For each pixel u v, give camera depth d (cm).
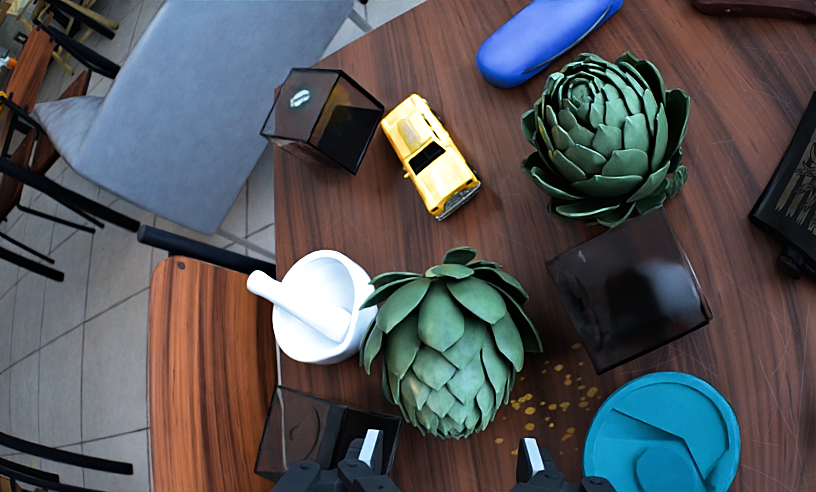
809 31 38.8
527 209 50.0
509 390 42.3
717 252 40.2
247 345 70.1
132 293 215.5
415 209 56.3
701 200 42.0
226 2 121.8
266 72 137.1
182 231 207.9
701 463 31.3
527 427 44.2
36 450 153.6
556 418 43.2
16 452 252.5
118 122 117.1
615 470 34.1
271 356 72.2
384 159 60.4
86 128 123.2
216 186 141.1
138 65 115.0
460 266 40.9
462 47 59.5
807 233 34.4
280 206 66.7
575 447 41.7
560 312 45.7
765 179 39.4
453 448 46.9
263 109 141.3
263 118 142.5
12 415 263.6
